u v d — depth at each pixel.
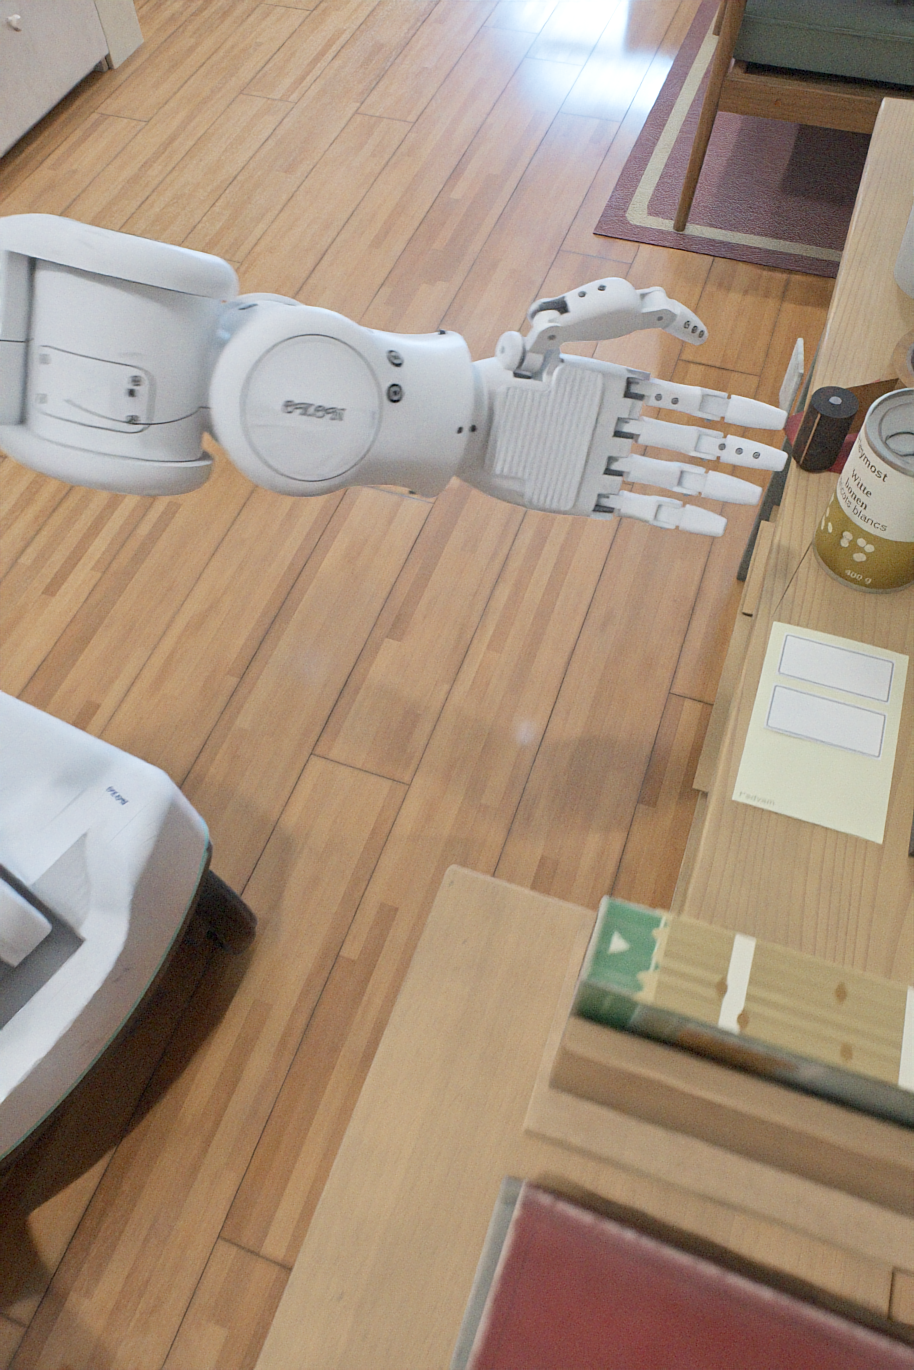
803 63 1.722
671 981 0.307
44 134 2.290
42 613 1.541
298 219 2.078
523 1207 0.352
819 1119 0.319
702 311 1.876
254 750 1.397
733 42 1.690
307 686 1.452
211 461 0.424
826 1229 0.374
